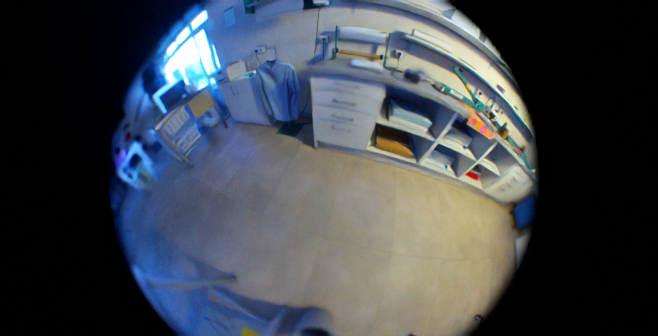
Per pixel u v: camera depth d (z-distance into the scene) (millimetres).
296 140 1613
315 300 711
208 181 1261
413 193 1194
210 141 1691
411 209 1099
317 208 1121
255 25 807
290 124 1692
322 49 1044
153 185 1161
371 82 740
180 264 688
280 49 1103
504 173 645
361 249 925
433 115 961
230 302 450
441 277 703
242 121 1896
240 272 785
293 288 758
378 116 1052
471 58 440
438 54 646
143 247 586
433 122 961
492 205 1015
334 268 850
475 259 695
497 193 865
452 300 532
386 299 686
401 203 1137
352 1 498
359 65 717
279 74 1018
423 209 1092
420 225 1005
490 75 401
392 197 1175
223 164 1405
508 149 441
